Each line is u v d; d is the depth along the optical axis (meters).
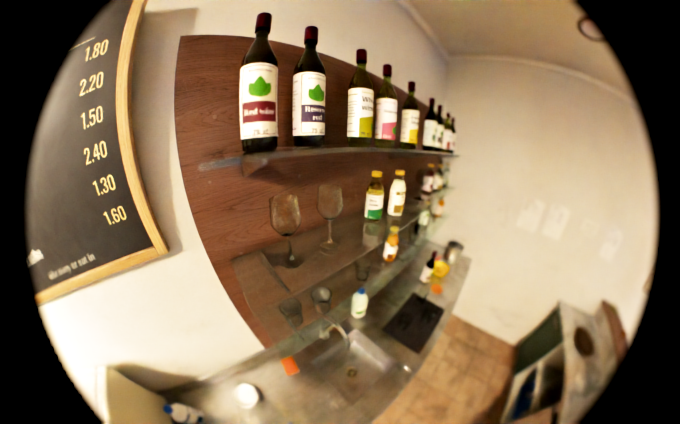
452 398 0.792
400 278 1.285
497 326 1.257
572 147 0.489
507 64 0.661
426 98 0.962
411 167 1.024
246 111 0.244
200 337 0.415
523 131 0.812
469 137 1.206
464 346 1.282
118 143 0.136
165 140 0.241
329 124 0.520
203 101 0.258
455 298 1.036
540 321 0.826
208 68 0.228
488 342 1.225
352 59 0.493
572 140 0.471
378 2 0.416
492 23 0.368
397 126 0.782
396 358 0.698
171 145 0.256
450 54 0.951
